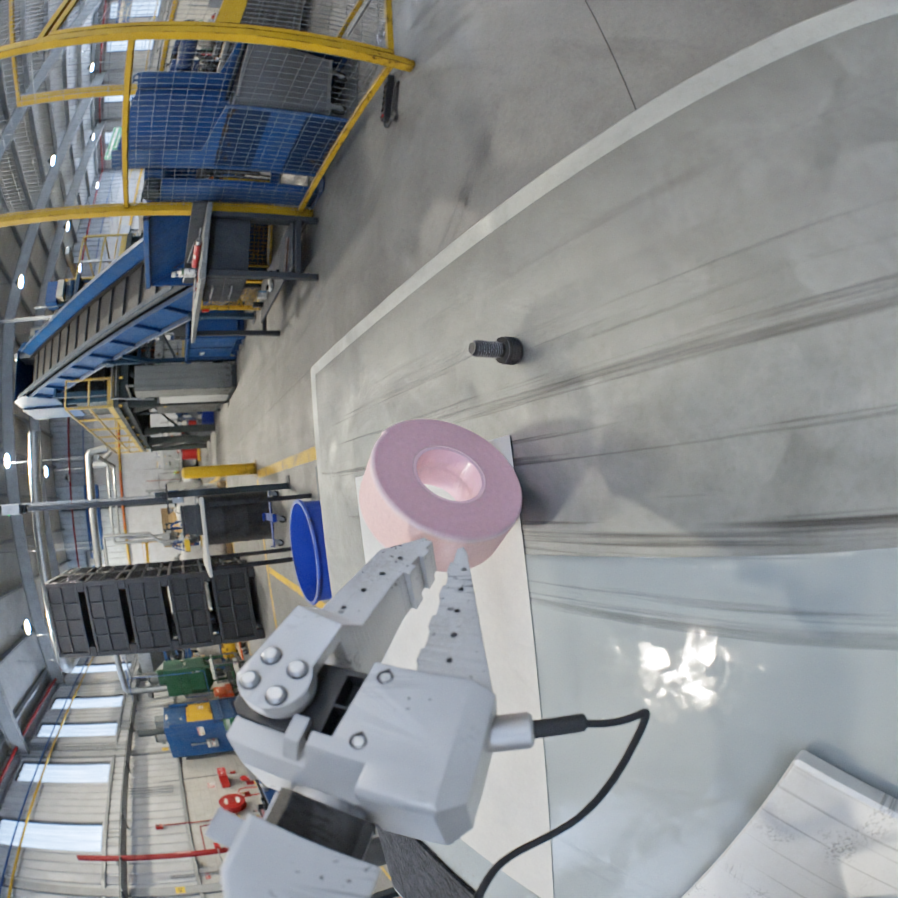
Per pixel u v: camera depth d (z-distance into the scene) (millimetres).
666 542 162
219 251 3144
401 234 2309
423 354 302
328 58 2981
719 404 142
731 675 136
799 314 115
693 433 151
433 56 1964
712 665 143
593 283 184
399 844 411
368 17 2736
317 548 1593
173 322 5858
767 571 128
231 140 2760
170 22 1409
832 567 109
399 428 223
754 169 117
